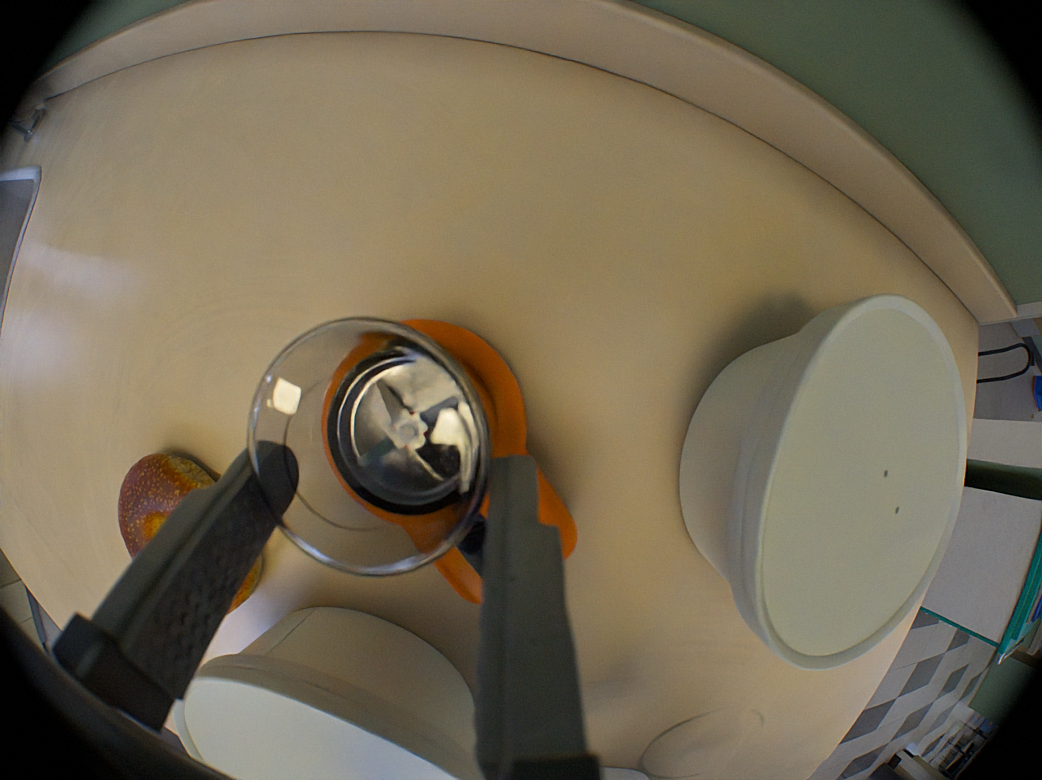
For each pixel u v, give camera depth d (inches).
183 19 4.62
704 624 6.86
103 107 5.81
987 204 4.20
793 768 7.11
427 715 4.47
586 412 6.75
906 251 7.46
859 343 3.95
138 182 6.08
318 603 6.36
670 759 6.79
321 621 5.67
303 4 5.28
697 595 6.85
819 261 7.16
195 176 6.25
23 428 5.52
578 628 6.69
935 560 4.04
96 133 5.83
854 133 5.28
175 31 4.99
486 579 2.36
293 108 6.44
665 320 6.86
